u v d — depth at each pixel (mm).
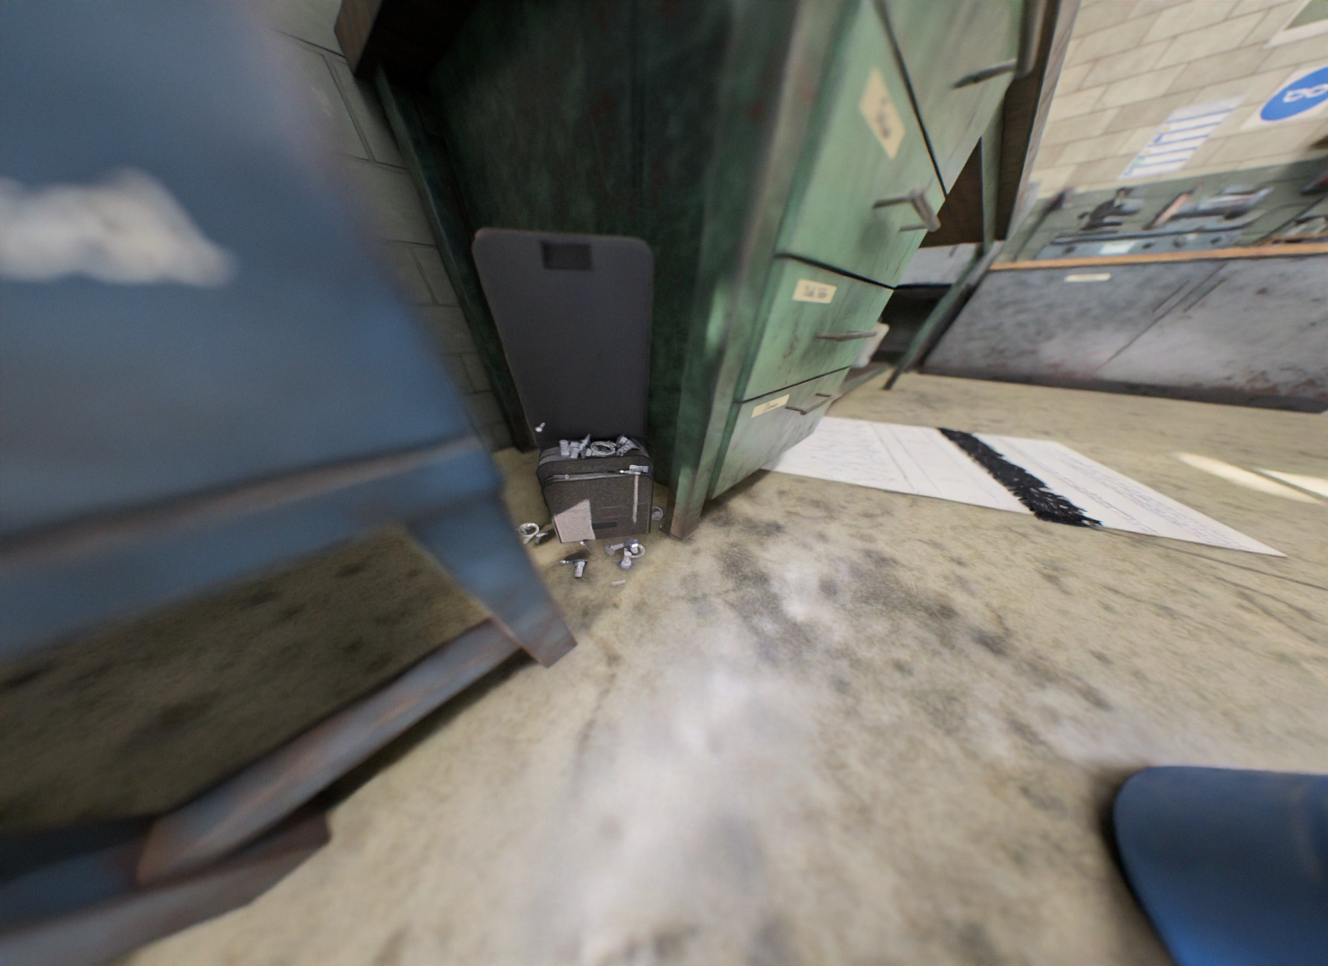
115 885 147
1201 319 1481
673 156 284
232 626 412
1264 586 497
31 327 57
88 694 338
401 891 225
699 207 293
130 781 276
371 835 249
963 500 713
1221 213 1473
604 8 258
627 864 238
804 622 428
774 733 314
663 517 632
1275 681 365
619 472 471
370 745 217
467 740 305
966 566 529
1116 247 1569
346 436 99
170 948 204
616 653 386
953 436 1061
